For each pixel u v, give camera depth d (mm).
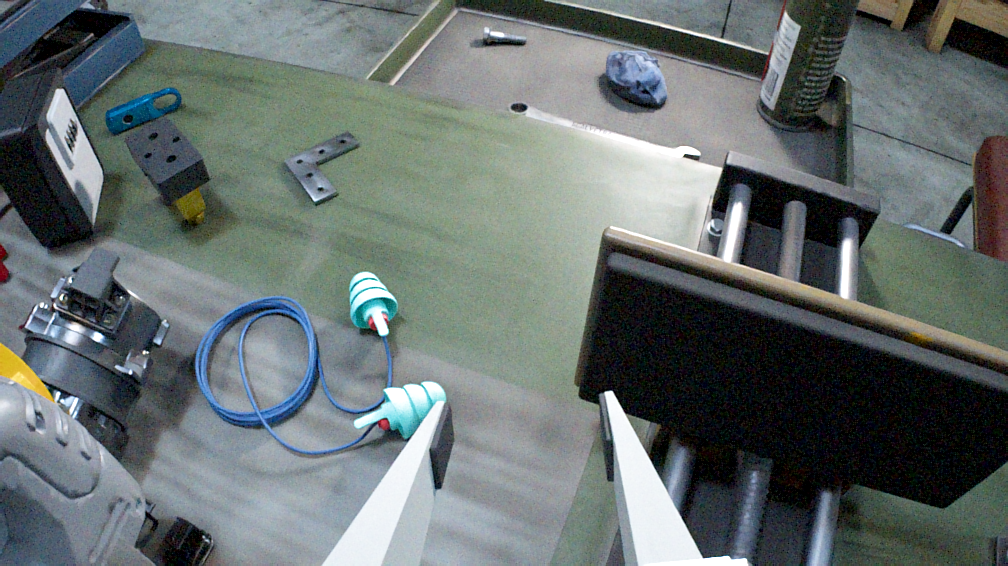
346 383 411
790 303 254
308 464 377
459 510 361
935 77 1641
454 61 712
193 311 443
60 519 234
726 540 345
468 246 482
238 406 399
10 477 210
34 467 221
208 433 386
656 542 135
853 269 425
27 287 454
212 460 375
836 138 641
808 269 466
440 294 456
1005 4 1540
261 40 1662
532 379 415
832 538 313
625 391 325
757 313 252
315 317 442
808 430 294
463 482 372
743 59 698
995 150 801
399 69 696
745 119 659
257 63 632
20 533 233
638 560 130
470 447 386
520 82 688
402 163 537
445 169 533
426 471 189
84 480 247
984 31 1860
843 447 293
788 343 256
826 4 536
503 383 413
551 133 562
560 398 407
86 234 480
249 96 597
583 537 353
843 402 270
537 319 444
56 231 463
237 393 404
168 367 415
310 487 368
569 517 360
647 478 163
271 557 341
